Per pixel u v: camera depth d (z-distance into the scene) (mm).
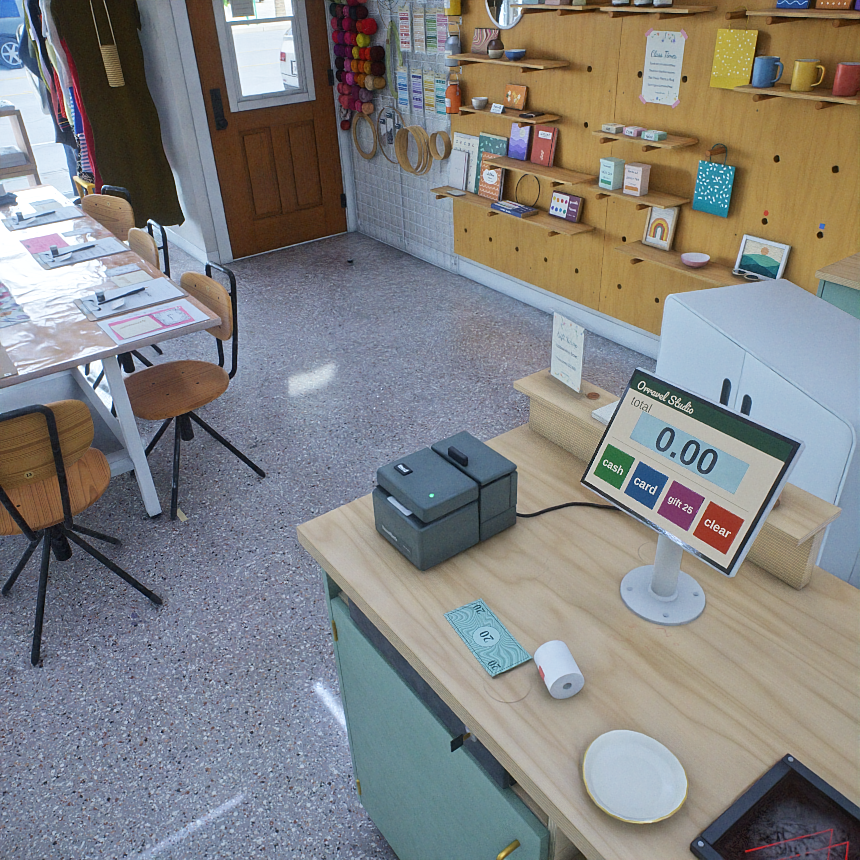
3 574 2619
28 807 1882
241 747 2003
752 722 950
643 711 971
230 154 4955
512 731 954
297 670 2213
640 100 3257
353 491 2943
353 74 4956
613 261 3699
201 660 2259
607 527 1281
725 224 3130
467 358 3863
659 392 1043
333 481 3004
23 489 2249
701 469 982
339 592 1410
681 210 3281
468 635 1090
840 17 2348
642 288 3609
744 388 1952
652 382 1053
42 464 2022
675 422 1019
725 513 949
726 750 919
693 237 3279
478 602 1145
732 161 3008
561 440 1481
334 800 1866
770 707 968
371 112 4968
